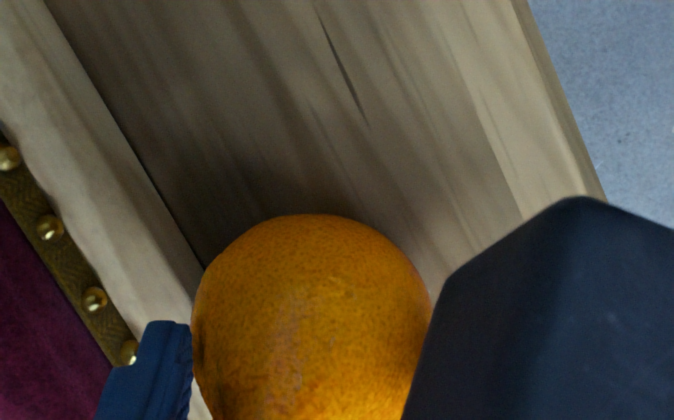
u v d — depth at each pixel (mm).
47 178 250
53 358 240
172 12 231
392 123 226
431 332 59
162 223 256
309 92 230
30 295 238
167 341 190
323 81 227
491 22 205
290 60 227
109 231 252
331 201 244
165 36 235
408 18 211
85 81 244
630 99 979
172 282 254
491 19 205
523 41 206
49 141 243
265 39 226
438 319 59
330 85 227
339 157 236
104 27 240
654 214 1036
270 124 238
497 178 225
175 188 259
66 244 253
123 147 251
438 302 61
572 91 995
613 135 1005
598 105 994
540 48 225
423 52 214
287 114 235
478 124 219
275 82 231
